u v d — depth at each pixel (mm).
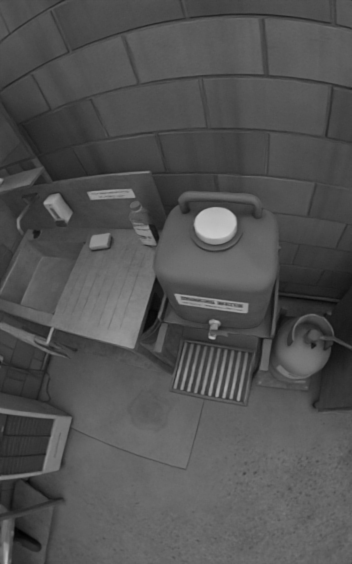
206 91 614
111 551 996
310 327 1051
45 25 408
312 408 1264
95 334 862
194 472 1242
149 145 864
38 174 782
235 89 583
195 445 1327
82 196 926
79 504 1216
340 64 381
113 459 1365
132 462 1338
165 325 901
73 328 893
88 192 896
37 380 1675
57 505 1219
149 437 1404
